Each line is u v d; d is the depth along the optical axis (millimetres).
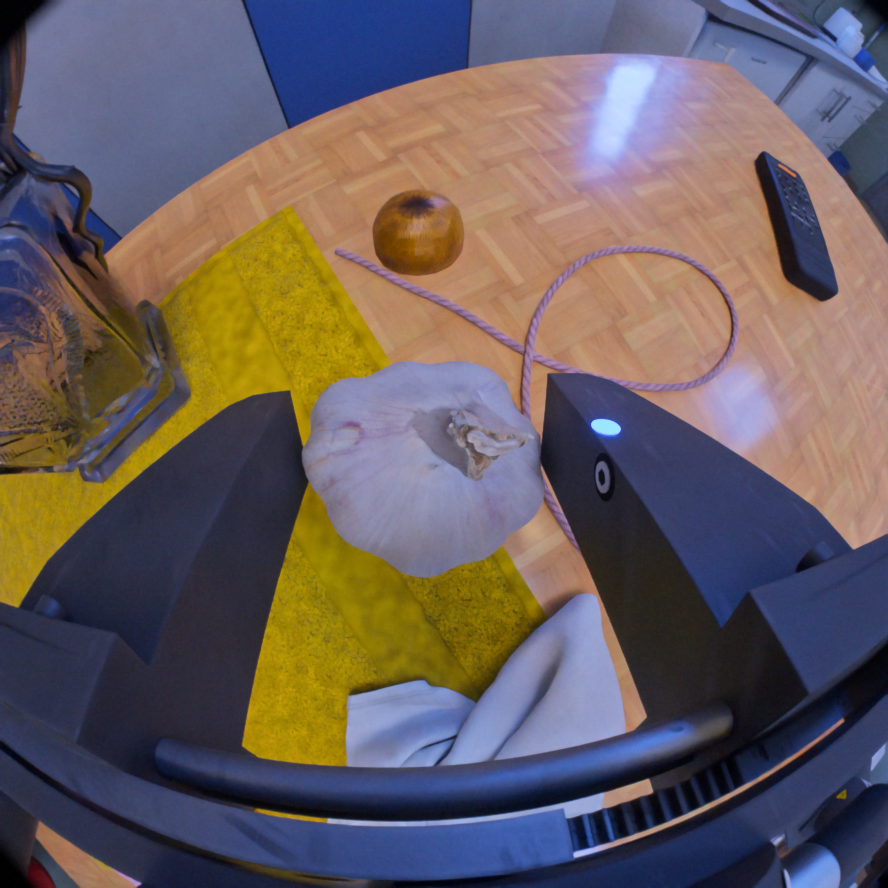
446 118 243
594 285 225
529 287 223
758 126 270
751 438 216
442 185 232
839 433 221
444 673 191
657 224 235
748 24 248
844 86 405
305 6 229
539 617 196
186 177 382
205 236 224
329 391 93
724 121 264
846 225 257
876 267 253
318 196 229
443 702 185
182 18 158
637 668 52
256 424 75
